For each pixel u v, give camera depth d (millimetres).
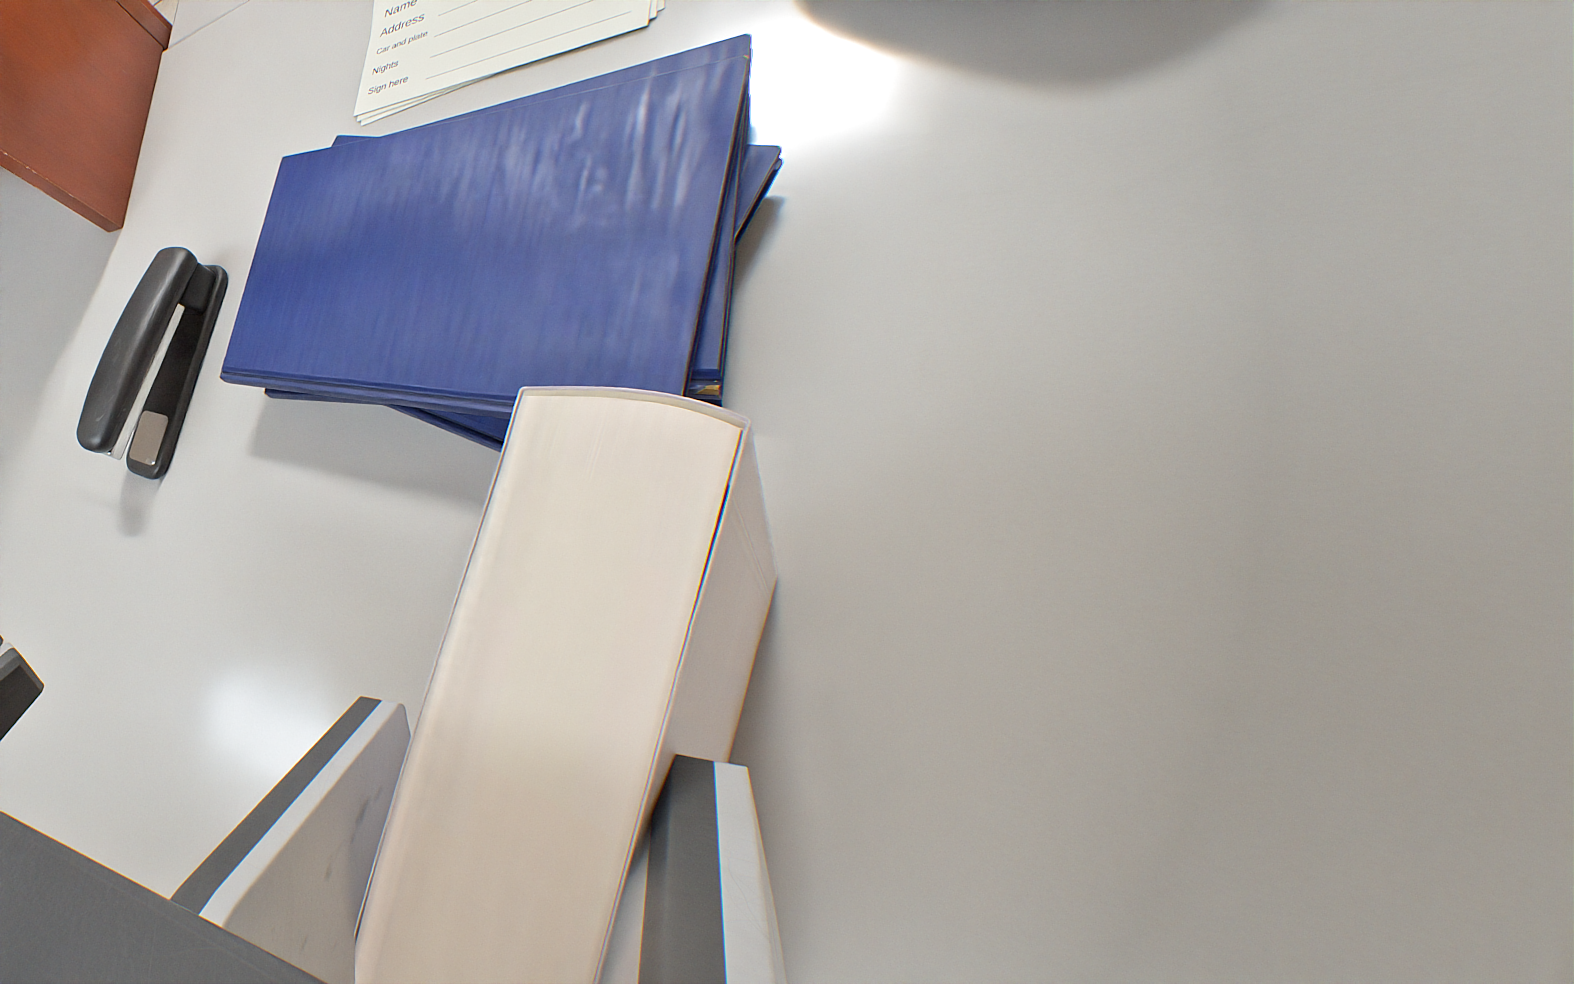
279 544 323
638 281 206
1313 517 138
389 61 360
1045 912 147
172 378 406
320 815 80
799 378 203
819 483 193
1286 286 148
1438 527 129
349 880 83
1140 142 169
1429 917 120
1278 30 159
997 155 187
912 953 158
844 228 206
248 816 80
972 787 159
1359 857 126
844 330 199
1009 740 157
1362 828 126
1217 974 132
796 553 192
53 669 419
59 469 480
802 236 213
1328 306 144
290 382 295
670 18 262
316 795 82
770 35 235
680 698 72
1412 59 145
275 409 350
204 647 338
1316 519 138
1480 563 125
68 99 475
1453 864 120
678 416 74
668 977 51
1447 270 136
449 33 336
